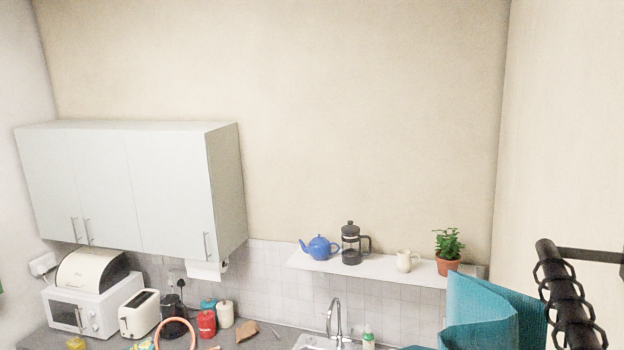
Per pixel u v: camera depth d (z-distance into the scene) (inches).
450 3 69.55
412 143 78.13
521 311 16.49
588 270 20.69
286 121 85.81
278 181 90.45
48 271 107.40
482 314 17.05
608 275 18.01
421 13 71.47
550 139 30.93
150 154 84.33
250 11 81.92
